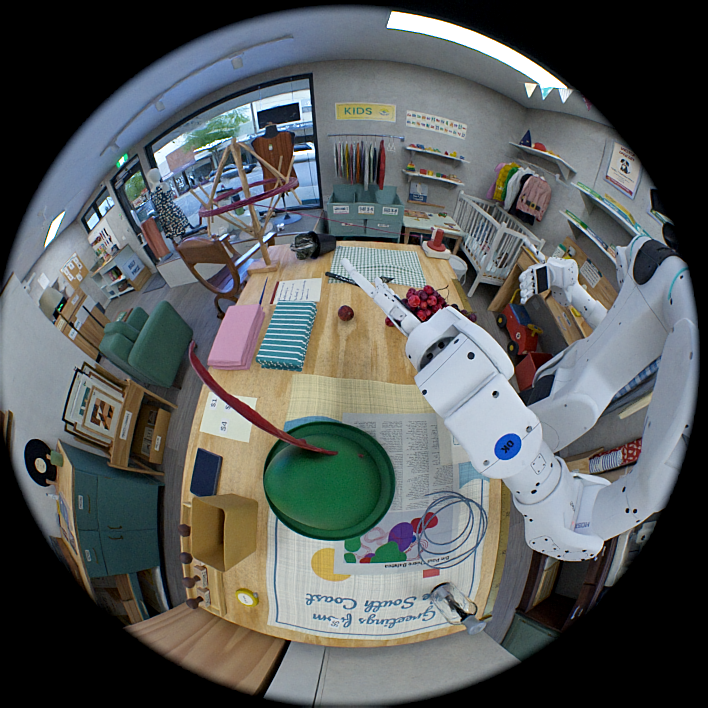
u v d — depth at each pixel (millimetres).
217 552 189
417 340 241
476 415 157
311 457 256
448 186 1595
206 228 2118
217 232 1897
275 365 432
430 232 1727
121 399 856
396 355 458
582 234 628
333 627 140
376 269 619
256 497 304
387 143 1273
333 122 1082
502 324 1554
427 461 336
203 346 1592
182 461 1064
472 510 272
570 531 71
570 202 605
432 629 111
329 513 221
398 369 440
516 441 136
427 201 1827
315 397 411
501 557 193
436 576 204
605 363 151
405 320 265
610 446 436
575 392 209
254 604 156
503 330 1613
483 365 168
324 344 478
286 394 416
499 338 1564
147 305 2047
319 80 600
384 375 434
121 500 477
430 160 1365
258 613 147
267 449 356
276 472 221
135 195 1196
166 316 1130
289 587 201
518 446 135
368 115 992
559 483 115
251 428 377
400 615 154
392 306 256
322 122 1078
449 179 1415
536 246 1246
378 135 1089
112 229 1429
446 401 186
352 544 259
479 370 170
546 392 333
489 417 151
